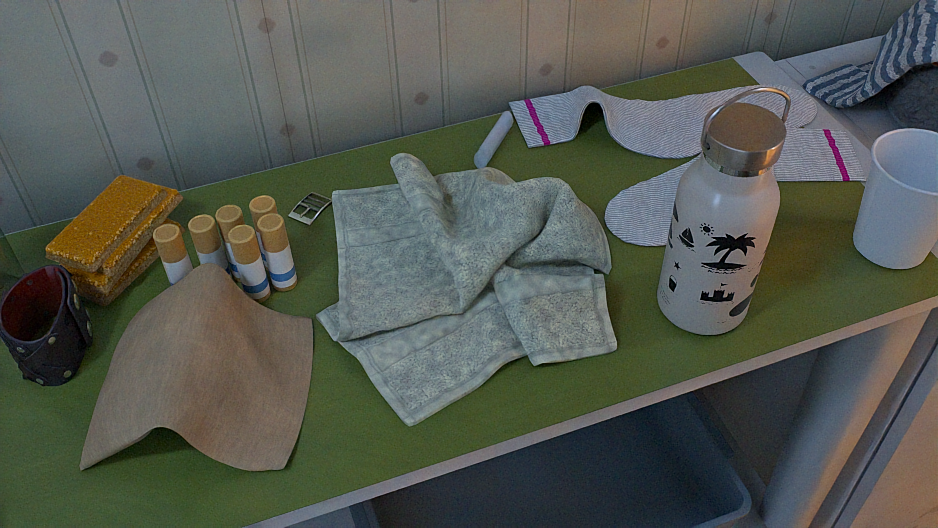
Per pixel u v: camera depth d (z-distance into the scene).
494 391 0.655
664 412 1.158
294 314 0.710
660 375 0.662
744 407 1.240
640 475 1.132
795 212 0.780
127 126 0.773
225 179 0.848
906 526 1.181
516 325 0.673
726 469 1.043
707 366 0.667
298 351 0.677
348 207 0.788
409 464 0.615
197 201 0.805
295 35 0.772
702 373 0.663
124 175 0.759
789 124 0.861
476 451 0.627
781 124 0.584
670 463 1.143
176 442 0.630
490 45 0.851
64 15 0.689
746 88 0.902
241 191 0.813
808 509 1.029
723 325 0.675
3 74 0.703
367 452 0.622
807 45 1.002
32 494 0.603
